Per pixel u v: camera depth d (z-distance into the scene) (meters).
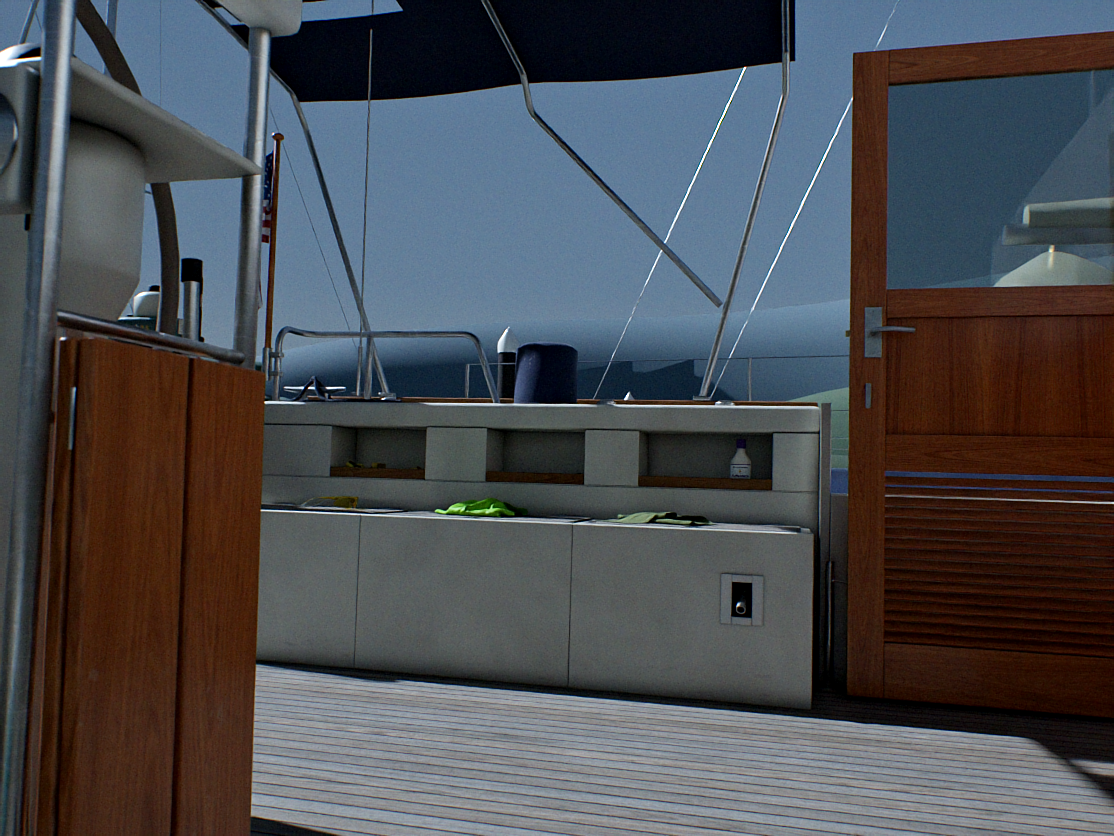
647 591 2.514
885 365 2.548
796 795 1.730
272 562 2.808
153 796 0.979
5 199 0.886
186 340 1.097
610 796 1.693
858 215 2.593
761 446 3.107
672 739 2.079
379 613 2.709
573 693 2.495
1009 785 1.826
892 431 2.541
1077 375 2.434
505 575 2.619
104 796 0.910
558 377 3.161
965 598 2.469
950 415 2.506
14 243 1.006
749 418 2.927
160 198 1.553
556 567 2.583
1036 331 2.466
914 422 2.528
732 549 2.464
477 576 2.640
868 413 2.551
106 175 1.064
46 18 0.900
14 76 0.892
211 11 3.023
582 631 2.552
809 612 2.403
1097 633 2.376
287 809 1.580
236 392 1.126
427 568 2.680
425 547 2.686
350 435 3.436
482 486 3.138
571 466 3.269
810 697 2.389
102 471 0.909
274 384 3.409
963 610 2.464
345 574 2.744
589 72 3.258
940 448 2.498
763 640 2.428
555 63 3.230
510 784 1.743
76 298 1.051
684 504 2.961
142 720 0.963
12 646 0.862
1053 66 2.489
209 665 1.072
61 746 0.890
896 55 2.595
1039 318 2.466
